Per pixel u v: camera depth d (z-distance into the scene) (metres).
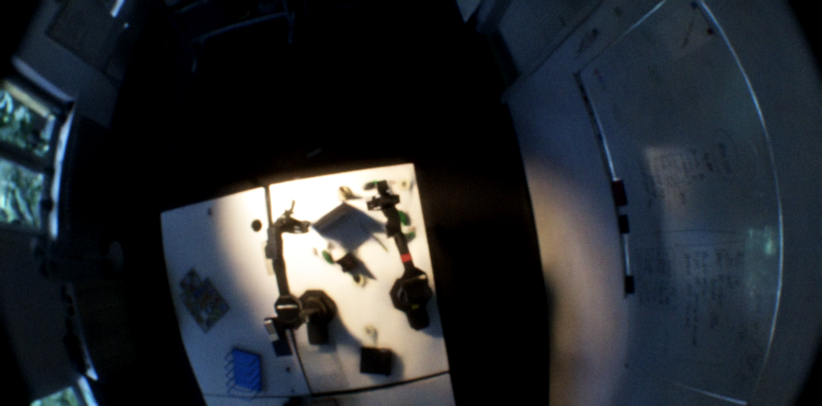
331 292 1.286
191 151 1.886
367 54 2.274
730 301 0.522
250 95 1.243
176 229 1.161
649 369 0.960
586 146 1.496
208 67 1.999
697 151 0.707
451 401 1.270
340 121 2.146
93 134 1.297
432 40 2.409
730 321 0.497
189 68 1.957
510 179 2.321
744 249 0.476
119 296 1.411
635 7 0.774
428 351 1.320
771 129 0.278
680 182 0.835
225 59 2.040
